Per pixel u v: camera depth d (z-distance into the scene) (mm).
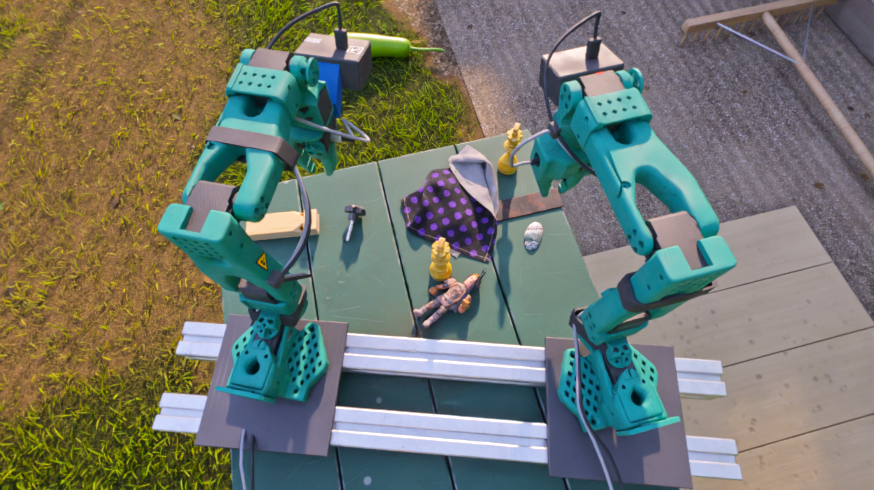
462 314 594
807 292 1143
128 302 1182
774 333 1102
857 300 1132
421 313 586
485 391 553
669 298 341
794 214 1235
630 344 527
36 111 1483
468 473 516
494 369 524
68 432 1071
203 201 335
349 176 687
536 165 460
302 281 617
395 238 664
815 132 1381
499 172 684
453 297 587
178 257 1254
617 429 448
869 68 1482
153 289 1216
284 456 527
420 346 537
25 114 1466
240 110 372
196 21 1645
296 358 512
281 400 509
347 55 443
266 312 474
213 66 1551
